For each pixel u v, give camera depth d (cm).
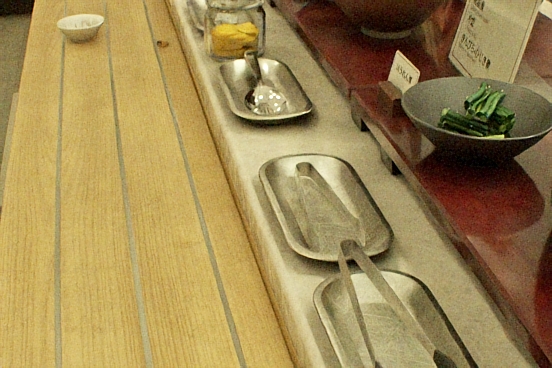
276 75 119.6
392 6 106.0
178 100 126.4
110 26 157.9
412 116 78.4
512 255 67.1
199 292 84.2
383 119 89.9
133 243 91.7
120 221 95.8
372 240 82.2
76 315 80.3
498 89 86.7
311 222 85.9
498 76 91.6
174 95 128.0
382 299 74.3
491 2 96.2
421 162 81.2
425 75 101.4
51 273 86.4
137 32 154.5
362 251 74.7
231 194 101.6
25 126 118.3
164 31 154.9
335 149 100.8
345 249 76.4
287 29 139.9
